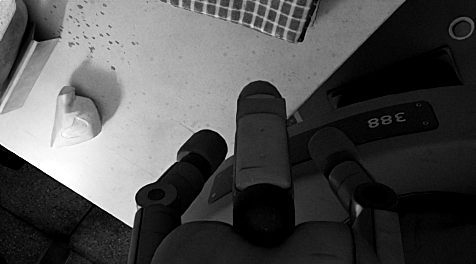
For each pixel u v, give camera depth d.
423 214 0.306
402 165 0.303
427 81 0.896
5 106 0.552
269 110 0.196
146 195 0.228
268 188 0.157
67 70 0.550
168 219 0.214
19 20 0.484
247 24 0.426
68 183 0.642
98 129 0.562
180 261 0.142
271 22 0.412
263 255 0.146
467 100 0.328
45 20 0.521
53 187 1.681
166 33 0.507
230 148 0.570
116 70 0.540
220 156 0.270
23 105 0.586
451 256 0.270
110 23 0.511
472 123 0.302
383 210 0.212
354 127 0.338
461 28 0.923
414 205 0.315
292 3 0.395
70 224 1.765
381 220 0.206
